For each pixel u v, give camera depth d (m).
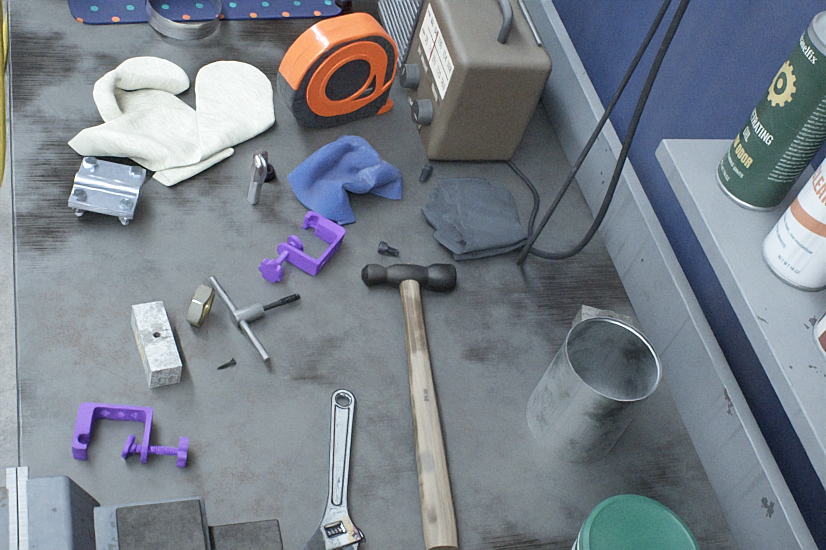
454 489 1.054
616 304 1.264
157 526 0.831
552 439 1.095
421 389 1.092
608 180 1.309
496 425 1.114
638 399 1.025
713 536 1.092
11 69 1.266
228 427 1.036
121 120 1.225
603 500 1.088
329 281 1.180
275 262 1.144
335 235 1.201
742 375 1.136
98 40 1.333
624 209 1.276
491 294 1.226
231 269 1.158
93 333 1.066
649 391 1.062
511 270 1.257
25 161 1.183
